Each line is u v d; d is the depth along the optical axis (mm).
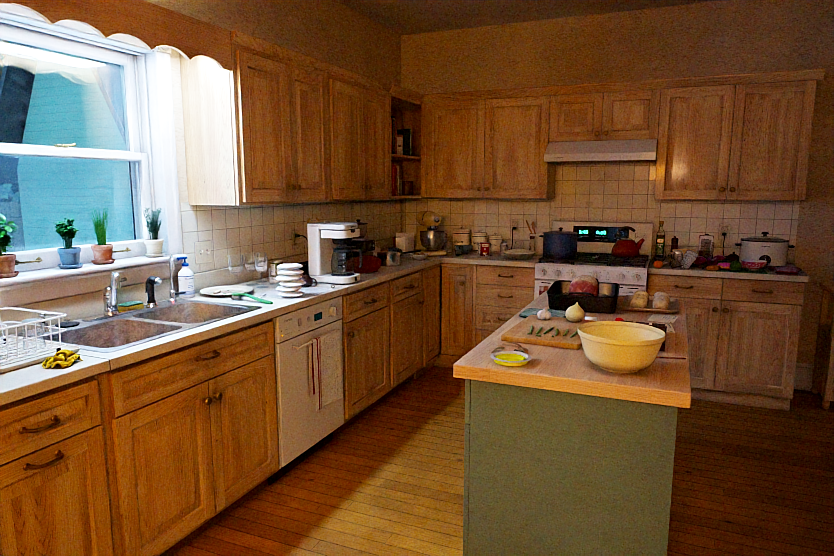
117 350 2019
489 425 1886
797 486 2950
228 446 2529
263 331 2694
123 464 2034
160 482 2193
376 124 4146
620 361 1726
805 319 4286
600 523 1790
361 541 2493
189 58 2569
